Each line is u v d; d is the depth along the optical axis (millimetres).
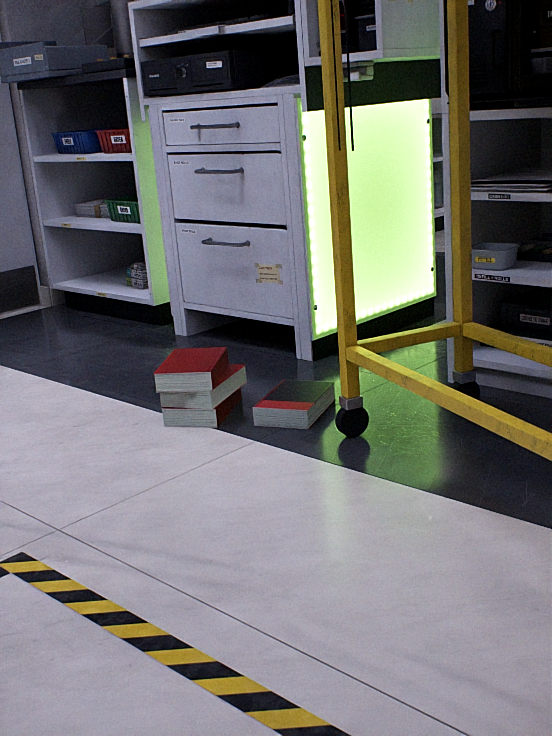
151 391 2330
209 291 2706
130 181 3527
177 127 2612
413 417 2002
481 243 2171
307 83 2236
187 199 2665
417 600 1297
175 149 2640
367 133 2485
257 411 2014
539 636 1192
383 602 1299
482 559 1392
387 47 2056
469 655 1164
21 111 3232
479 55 1902
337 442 1896
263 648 1214
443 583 1335
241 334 2812
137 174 2810
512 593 1295
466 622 1235
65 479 1821
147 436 2018
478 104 2012
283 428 2000
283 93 2291
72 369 2583
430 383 1585
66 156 3063
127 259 3573
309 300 2421
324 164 2378
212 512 1624
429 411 2031
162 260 2928
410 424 1963
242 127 2427
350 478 1718
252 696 1118
